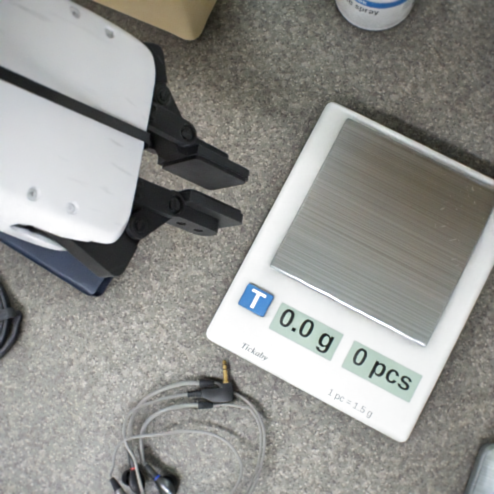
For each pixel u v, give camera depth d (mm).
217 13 589
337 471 534
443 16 576
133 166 309
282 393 544
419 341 502
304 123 572
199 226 355
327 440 537
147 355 555
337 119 535
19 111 266
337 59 577
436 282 507
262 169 569
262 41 583
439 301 505
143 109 316
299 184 531
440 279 507
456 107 565
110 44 303
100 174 293
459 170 524
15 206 269
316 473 534
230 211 358
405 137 532
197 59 585
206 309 557
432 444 532
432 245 511
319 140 534
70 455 548
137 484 525
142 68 317
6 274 571
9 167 263
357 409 506
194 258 563
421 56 573
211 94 580
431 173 518
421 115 566
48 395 555
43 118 273
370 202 518
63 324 562
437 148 562
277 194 565
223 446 542
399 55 574
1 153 261
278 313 518
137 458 544
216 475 539
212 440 543
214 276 560
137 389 552
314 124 571
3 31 263
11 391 558
